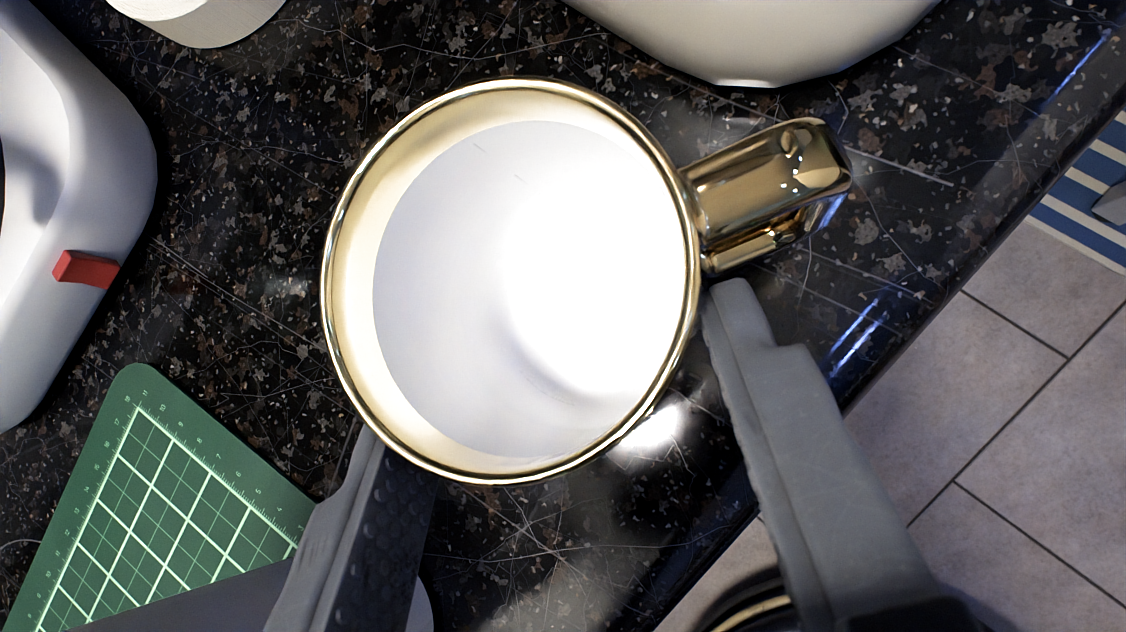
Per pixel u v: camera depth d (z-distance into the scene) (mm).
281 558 240
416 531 125
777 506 75
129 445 268
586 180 175
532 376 201
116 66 277
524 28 211
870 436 988
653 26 167
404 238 150
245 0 234
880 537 66
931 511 959
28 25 254
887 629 58
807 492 73
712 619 972
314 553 108
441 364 166
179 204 263
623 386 192
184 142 263
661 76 195
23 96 237
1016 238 925
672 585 197
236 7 235
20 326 247
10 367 257
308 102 241
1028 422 918
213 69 258
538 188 178
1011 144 164
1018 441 922
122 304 274
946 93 169
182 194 263
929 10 159
